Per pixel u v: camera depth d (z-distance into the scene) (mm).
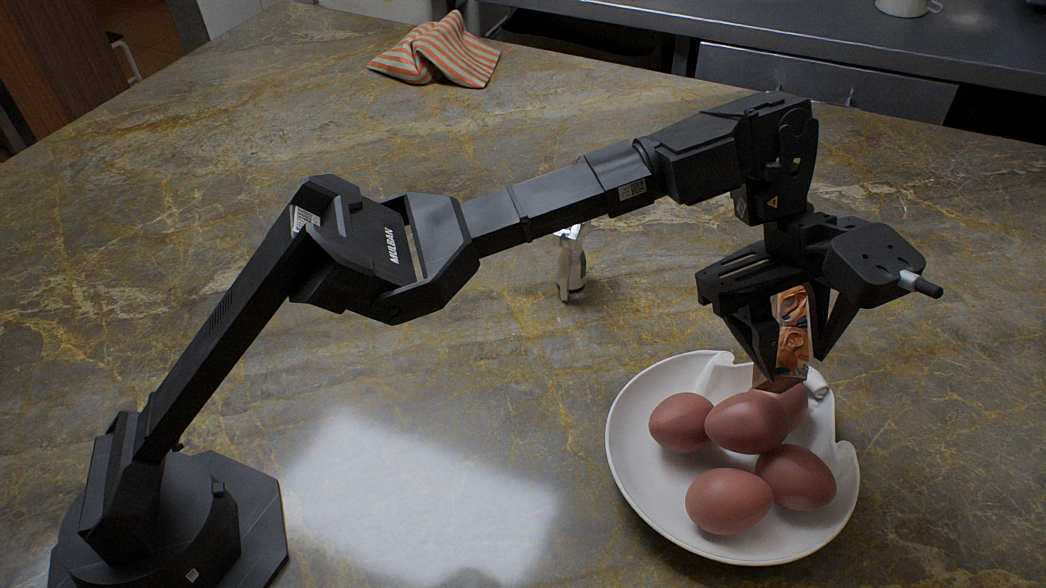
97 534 534
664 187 492
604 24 1745
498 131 1188
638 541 672
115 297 916
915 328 861
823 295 597
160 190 1080
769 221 526
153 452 535
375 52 1399
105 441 593
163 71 1351
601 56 1600
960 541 669
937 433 754
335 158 1136
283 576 652
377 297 457
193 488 626
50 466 738
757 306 540
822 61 1301
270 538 669
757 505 630
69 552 585
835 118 1204
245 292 473
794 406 704
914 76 1256
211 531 612
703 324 870
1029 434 752
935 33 1276
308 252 445
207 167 1122
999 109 1615
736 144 488
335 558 664
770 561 611
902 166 1102
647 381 764
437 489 714
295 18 1515
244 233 1005
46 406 793
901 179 1078
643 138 494
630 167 491
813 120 486
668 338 854
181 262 963
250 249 980
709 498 635
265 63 1370
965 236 982
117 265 960
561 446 748
